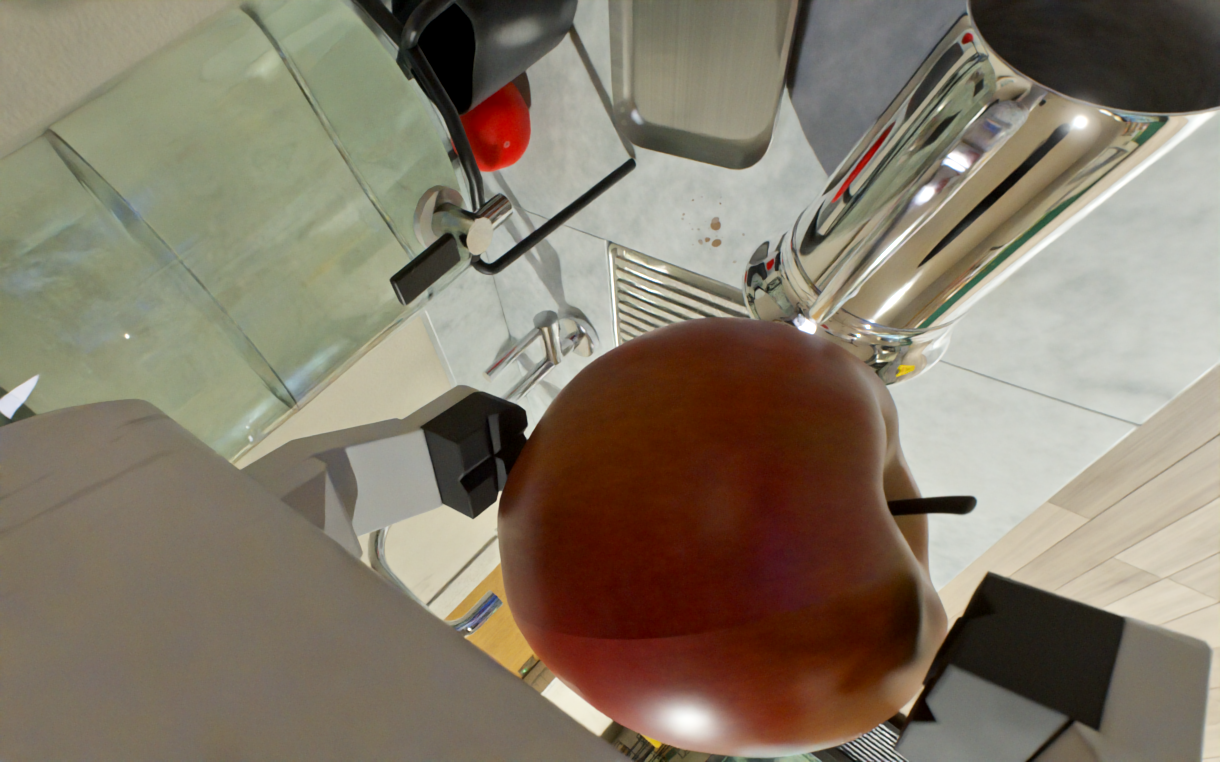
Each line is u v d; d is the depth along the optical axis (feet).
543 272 1.926
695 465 0.208
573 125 1.386
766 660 0.202
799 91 0.984
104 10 1.202
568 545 0.238
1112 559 4.562
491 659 0.175
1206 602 4.324
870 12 0.853
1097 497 4.288
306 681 0.171
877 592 0.200
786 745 0.234
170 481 0.268
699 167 1.219
